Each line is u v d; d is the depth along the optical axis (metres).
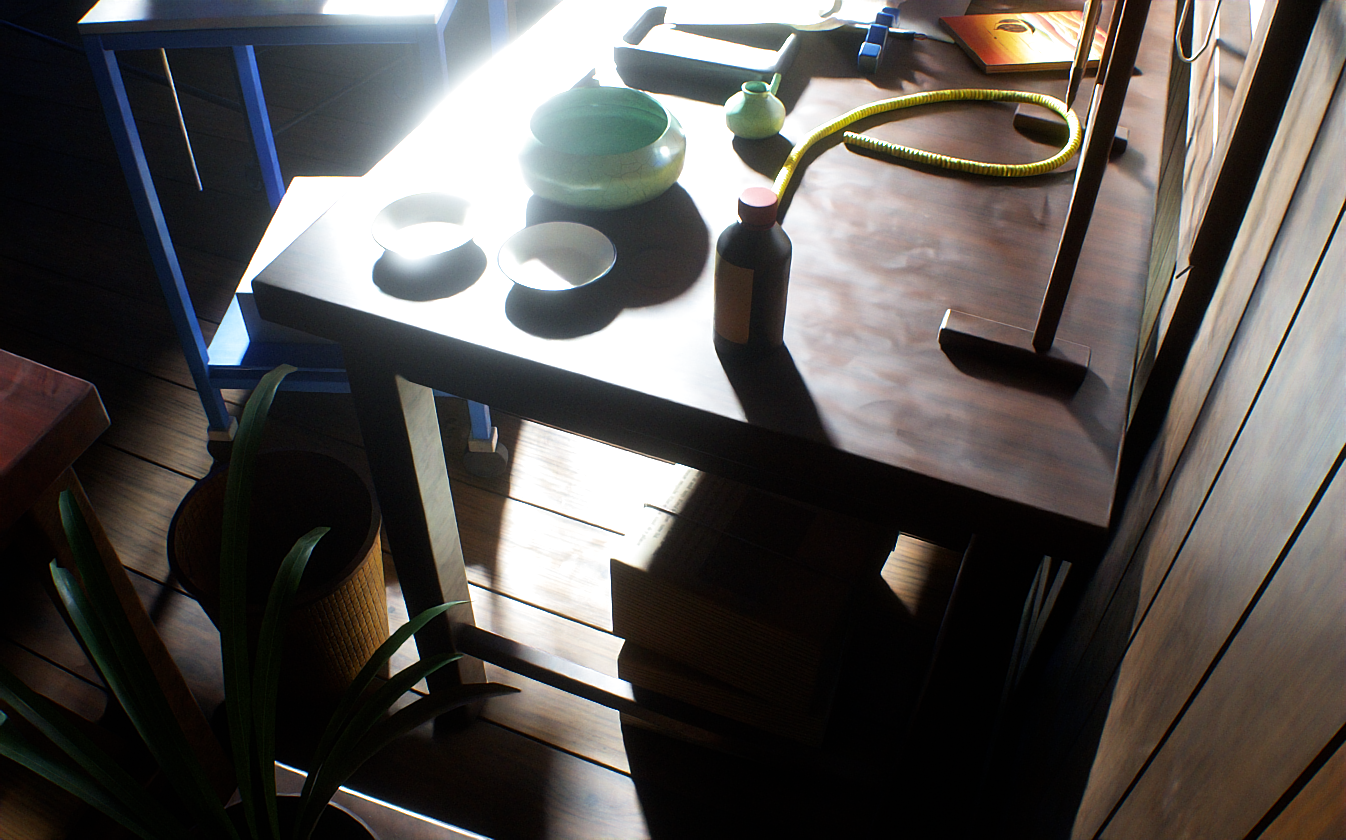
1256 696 0.421
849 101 1.181
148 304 2.168
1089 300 0.947
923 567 1.726
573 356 0.888
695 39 1.245
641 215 1.024
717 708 1.422
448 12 1.350
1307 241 0.542
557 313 0.925
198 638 1.615
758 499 1.396
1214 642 0.514
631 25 1.238
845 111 1.165
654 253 0.984
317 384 1.717
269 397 0.546
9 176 2.520
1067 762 0.829
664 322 0.918
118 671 0.525
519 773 1.476
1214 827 0.418
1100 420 0.843
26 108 2.758
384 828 0.773
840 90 1.198
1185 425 0.767
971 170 1.078
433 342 0.911
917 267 0.975
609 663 1.601
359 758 0.423
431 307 0.930
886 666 1.599
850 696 1.564
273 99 2.748
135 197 1.478
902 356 0.892
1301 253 0.550
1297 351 0.511
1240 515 0.538
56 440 0.867
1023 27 1.300
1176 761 0.512
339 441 1.906
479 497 1.820
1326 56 0.589
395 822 0.777
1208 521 0.607
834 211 1.033
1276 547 0.458
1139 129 1.160
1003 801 1.140
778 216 1.026
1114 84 0.708
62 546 0.958
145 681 0.515
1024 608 1.391
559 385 0.886
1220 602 0.526
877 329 0.915
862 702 1.557
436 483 1.217
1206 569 0.578
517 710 1.544
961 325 0.892
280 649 0.531
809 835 1.416
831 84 1.207
